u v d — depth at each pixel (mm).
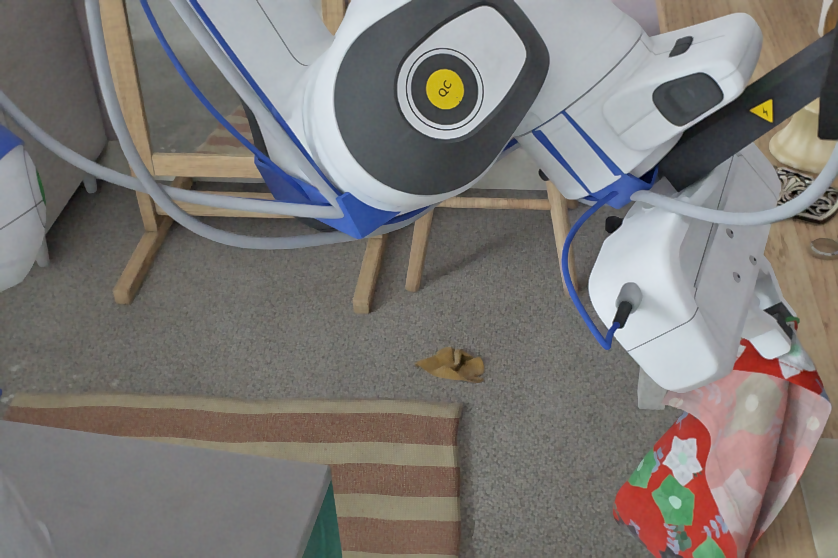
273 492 822
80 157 550
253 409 1802
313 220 601
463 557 1556
